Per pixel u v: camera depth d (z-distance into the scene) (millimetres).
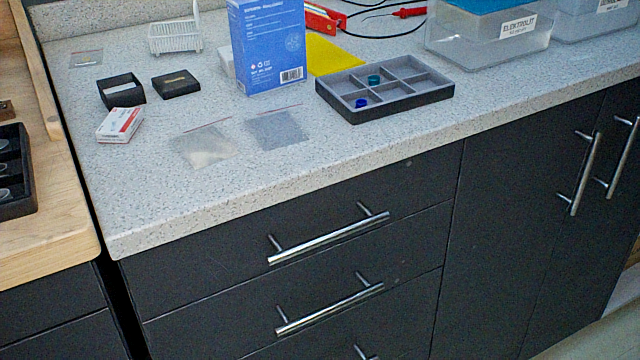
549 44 869
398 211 758
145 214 550
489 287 1017
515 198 893
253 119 699
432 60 831
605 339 1479
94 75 816
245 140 659
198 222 566
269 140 657
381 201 728
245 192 577
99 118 711
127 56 870
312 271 736
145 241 546
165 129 684
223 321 701
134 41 920
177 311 651
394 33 922
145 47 898
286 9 706
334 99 705
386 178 708
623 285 1492
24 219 518
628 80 870
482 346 1146
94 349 632
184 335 679
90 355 634
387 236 777
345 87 755
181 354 695
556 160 892
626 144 899
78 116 716
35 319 570
